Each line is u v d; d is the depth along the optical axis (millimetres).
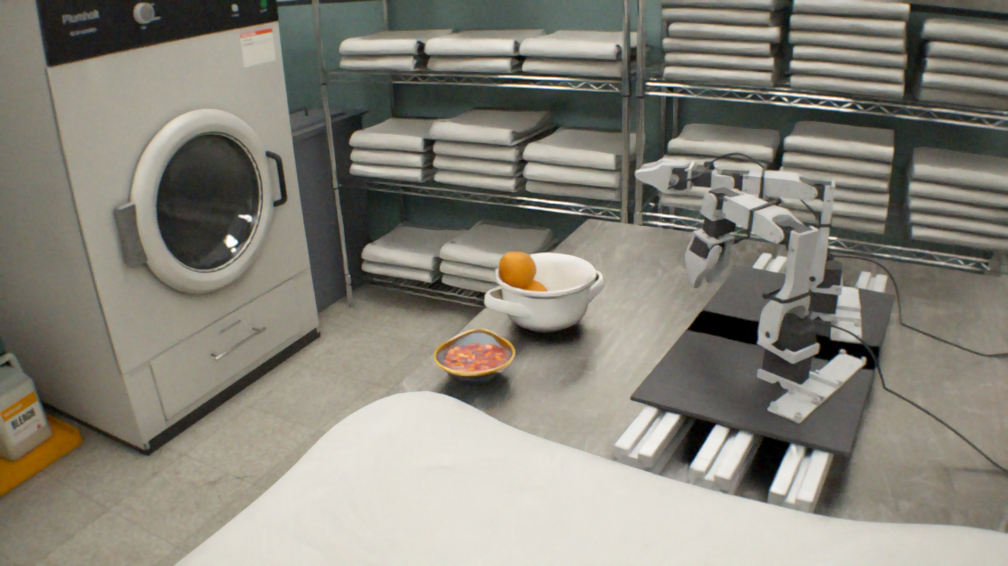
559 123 2897
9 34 1731
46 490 2030
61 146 1790
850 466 716
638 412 830
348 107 3324
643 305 1075
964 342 926
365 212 3258
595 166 2439
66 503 1979
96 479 2087
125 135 1955
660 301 1085
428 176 2831
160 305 2168
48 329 2207
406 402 659
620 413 830
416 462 599
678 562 508
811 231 715
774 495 636
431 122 2984
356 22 3128
